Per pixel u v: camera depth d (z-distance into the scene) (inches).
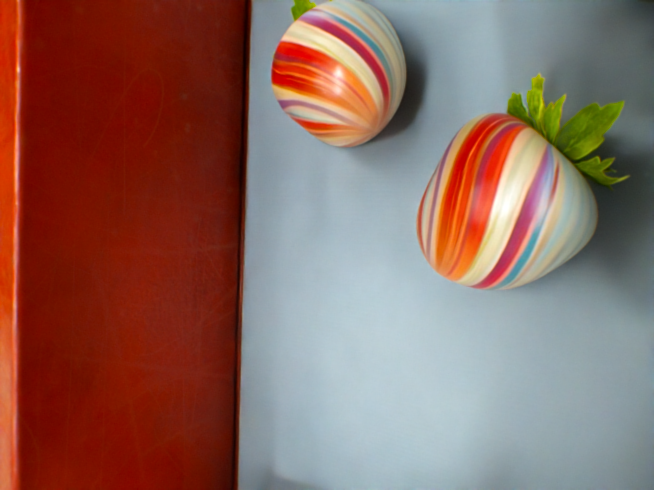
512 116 5.88
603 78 6.35
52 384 7.57
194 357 9.35
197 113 9.10
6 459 7.39
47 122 7.32
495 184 5.44
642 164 6.13
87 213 7.81
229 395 9.97
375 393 8.22
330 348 8.69
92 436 8.05
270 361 9.44
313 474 8.94
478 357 7.29
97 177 7.89
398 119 7.91
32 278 7.30
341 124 6.78
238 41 9.65
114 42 7.95
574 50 6.52
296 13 7.75
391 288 8.03
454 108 7.42
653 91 6.06
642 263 6.15
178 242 8.98
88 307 7.90
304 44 6.79
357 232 8.36
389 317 8.06
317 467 8.89
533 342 6.87
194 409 9.41
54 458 7.65
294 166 9.05
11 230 7.18
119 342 8.29
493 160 5.48
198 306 9.35
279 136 9.23
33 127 7.19
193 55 8.98
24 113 7.11
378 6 8.07
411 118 7.79
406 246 7.88
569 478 6.65
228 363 9.91
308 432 8.98
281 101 7.33
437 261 6.03
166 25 8.57
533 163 5.36
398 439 8.01
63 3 7.38
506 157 5.43
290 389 9.19
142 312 8.56
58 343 7.60
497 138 5.56
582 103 6.48
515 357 7.00
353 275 8.41
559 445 6.71
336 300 8.61
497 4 7.05
